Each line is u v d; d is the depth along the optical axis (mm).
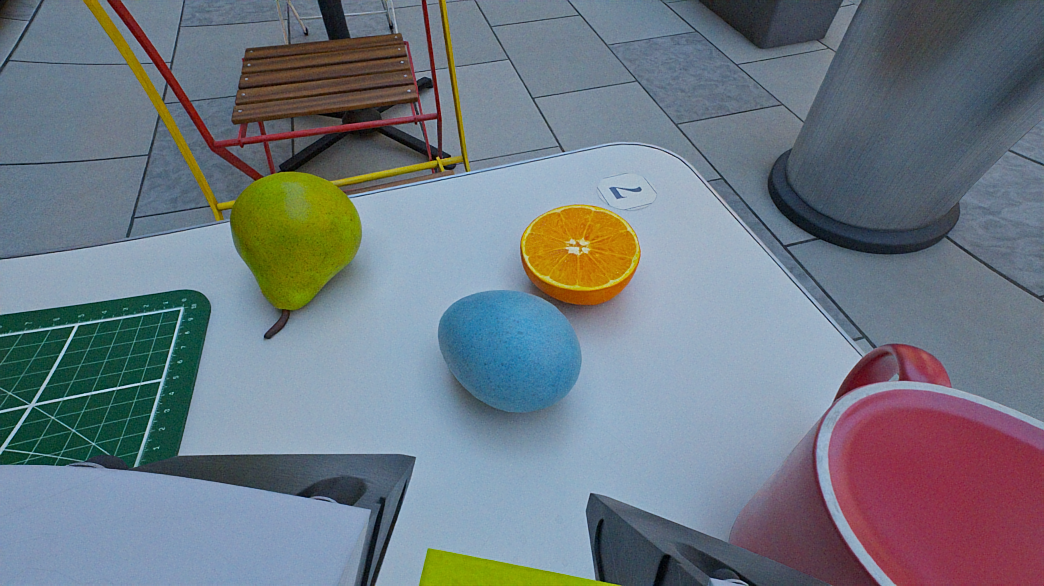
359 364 298
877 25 1150
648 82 1980
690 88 1950
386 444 267
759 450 265
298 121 1807
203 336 309
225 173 1617
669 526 109
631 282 338
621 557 102
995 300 1286
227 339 310
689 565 79
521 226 373
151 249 358
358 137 1746
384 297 330
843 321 1243
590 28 2284
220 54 2115
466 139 1740
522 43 2193
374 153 1688
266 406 281
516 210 385
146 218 1483
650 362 298
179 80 1977
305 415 278
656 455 263
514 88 1956
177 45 2152
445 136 1752
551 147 1711
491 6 2436
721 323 316
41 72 1956
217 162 1654
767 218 1480
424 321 318
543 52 2141
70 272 345
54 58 2024
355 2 2459
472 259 352
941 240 1419
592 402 282
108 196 1542
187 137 1741
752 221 1472
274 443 268
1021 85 1093
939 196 1290
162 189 1566
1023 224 1454
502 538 238
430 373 294
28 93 1866
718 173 1616
